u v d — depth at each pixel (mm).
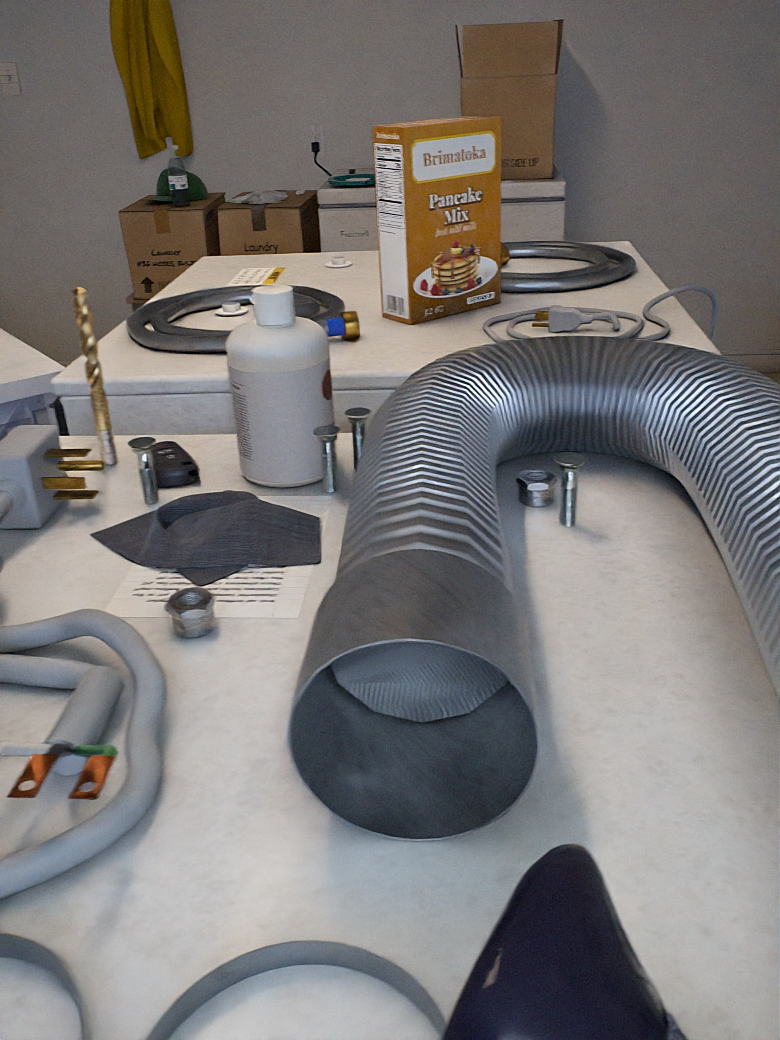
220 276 1518
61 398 1076
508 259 1477
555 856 338
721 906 397
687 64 3541
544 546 677
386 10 3534
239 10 3569
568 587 626
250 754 493
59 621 577
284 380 739
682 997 361
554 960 294
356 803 445
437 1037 351
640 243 3828
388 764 476
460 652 482
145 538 709
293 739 424
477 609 420
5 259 4042
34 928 402
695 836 432
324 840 438
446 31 3550
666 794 456
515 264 1491
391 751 485
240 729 511
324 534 707
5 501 698
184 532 696
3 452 714
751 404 644
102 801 467
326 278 1468
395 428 634
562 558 661
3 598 643
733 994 362
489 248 1234
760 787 457
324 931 394
